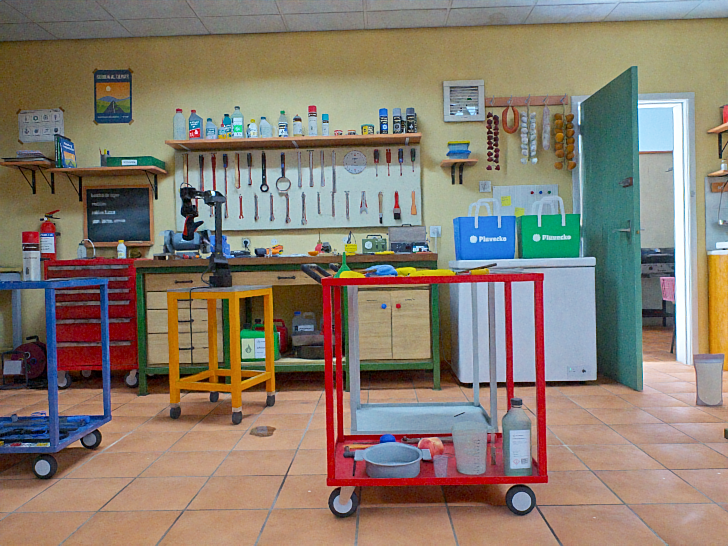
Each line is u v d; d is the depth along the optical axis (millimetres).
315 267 2131
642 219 6705
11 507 1971
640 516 1790
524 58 4239
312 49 4274
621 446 2458
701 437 2554
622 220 3581
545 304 3615
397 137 4053
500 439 2209
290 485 2109
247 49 4286
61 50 4318
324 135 4084
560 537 1668
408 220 4233
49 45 4320
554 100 4220
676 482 2053
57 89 4323
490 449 2093
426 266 3609
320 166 4243
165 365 3691
